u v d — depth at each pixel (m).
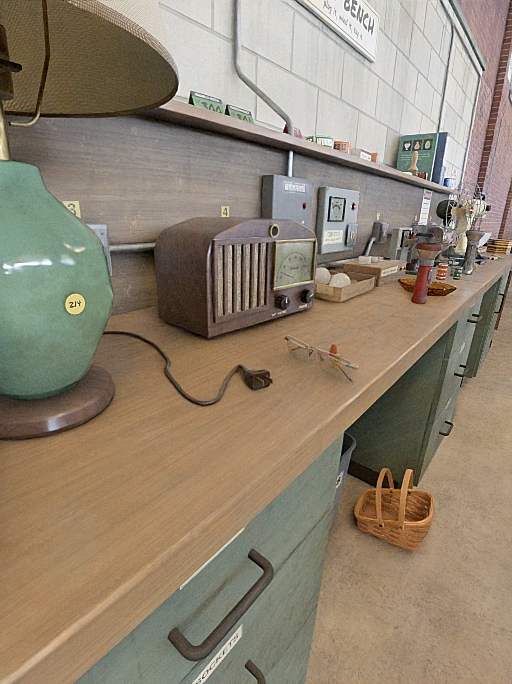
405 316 0.795
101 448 0.330
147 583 0.220
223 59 1.040
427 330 0.701
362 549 1.216
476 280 1.300
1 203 0.284
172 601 0.293
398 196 1.819
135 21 0.227
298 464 0.355
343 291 0.900
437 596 1.058
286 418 0.388
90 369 0.433
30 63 0.401
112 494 0.276
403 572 1.134
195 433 0.357
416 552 1.205
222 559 0.340
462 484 1.524
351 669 0.875
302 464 0.363
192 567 0.255
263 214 1.017
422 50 2.140
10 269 0.273
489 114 4.550
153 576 0.223
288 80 1.280
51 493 0.274
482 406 2.172
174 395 0.429
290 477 0.348
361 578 1.114
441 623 0.982
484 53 3.677
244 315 0.649
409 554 1.198
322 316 0.776
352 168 1.373
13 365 0.310
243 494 0.286
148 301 0.801
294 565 0.504
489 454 1.724
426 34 2.131
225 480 0.295
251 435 0.357
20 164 0.299
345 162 1.238
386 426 1.383
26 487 0.279
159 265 0.649
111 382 0.415
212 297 0.580
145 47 0.359
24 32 0.383
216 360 0.533
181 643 0.293
